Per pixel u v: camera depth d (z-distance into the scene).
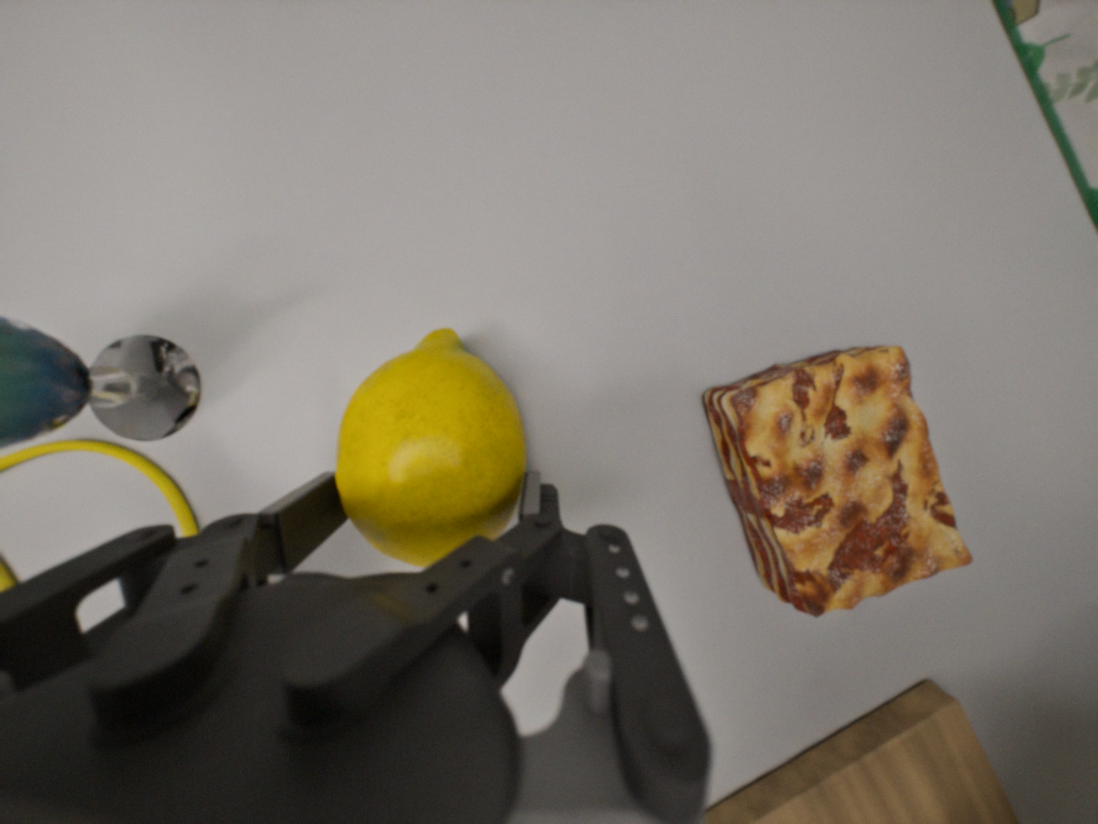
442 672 0.056
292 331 0.179
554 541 0.095
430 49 0.181
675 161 0.188
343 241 0.179
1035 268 0.199
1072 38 0.180
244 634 0.063
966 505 0.199
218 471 0.177
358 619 0.056
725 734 0.193
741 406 0.154
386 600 0.062
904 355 0.155
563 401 0.186
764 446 0.155
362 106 0.179
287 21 0.177
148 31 0.173
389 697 0.052
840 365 0.155
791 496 0.153
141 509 0.176
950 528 0.157
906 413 0.156
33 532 0.173
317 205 0.179
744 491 0.170
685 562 0.191
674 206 0.188
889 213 0.195
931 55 0.195
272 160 0.177
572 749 0.051
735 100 0.189
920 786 0.181
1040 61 0.192
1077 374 0.202
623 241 0.187
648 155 0.187
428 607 0.062
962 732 0.182
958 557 0.156
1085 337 0.202
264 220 0.177
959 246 0.197
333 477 0.133
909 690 0.197
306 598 0.072
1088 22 0.174
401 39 0.180
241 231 0.177
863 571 0.153
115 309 0.174
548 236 0.185
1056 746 0.203
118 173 0.173
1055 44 0.185
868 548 0.155
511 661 0.083
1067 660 0.203
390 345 0.181
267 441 0.178
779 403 0.154
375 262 0.180
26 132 0.171
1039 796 0.203
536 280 0.185
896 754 0.180
